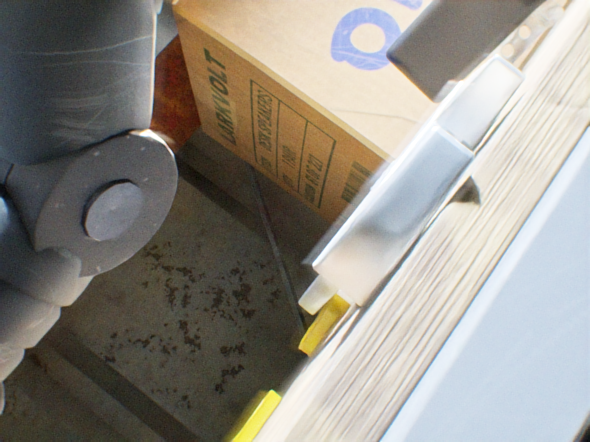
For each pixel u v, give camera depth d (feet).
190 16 1.418
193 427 2.582
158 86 2.247
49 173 0.222
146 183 0.253
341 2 1.431
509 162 0.380
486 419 0.327
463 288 0.358
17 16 0.195
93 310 2.678
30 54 0.200
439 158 0.369
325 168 1.605
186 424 2.583
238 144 1.916
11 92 0.209
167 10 3.088
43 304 0.247
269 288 2.753
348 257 0.392
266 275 2.768
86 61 0.206
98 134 0.224
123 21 0.210
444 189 0.370
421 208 0.373
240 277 2.761
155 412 2.621
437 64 1.168
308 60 1.396
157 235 2.799
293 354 2.685
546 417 0.329
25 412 2.554
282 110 1.492
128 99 0.228
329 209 1.854
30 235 0.228
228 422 2.596
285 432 0.333
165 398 2.604
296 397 0.559
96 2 0.200
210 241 2.791
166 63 2.273
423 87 1.194
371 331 0.348
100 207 0.239
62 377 2.699
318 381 0.370
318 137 1.483
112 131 0.229
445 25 1.138
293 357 2.682
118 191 0.242
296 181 1.838
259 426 1.426
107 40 0.207
